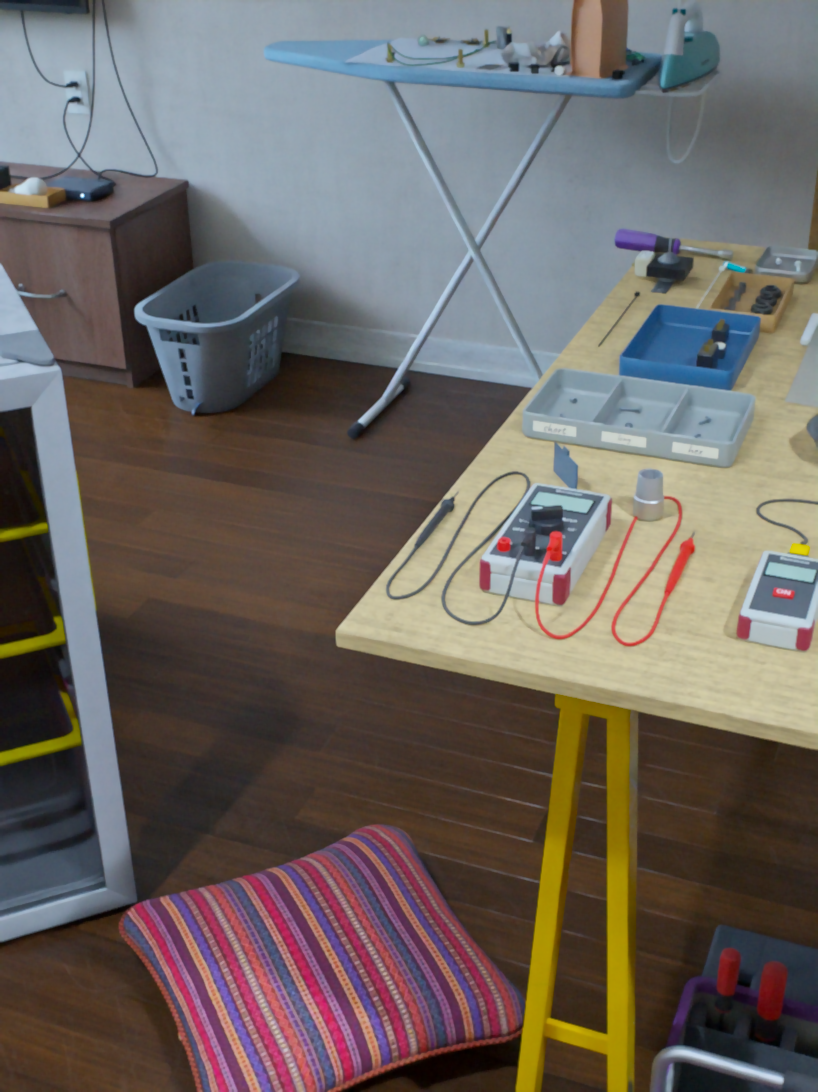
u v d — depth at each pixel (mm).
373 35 3504
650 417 1679
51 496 1768
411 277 3772
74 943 2065
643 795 2332
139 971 2017
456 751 2439
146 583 2931
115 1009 1958
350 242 3791
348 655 2694
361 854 2046
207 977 1856
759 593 1289
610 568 1390
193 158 3851
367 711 2541
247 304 3895
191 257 3955
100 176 3868
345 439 3505
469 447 3456
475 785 2360
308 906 1926
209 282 3857
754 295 2030
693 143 3250
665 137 3353
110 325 3701
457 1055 1882
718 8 3176
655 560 1395
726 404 1679
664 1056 1510
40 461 1742
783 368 1809
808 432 1573
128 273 3675
